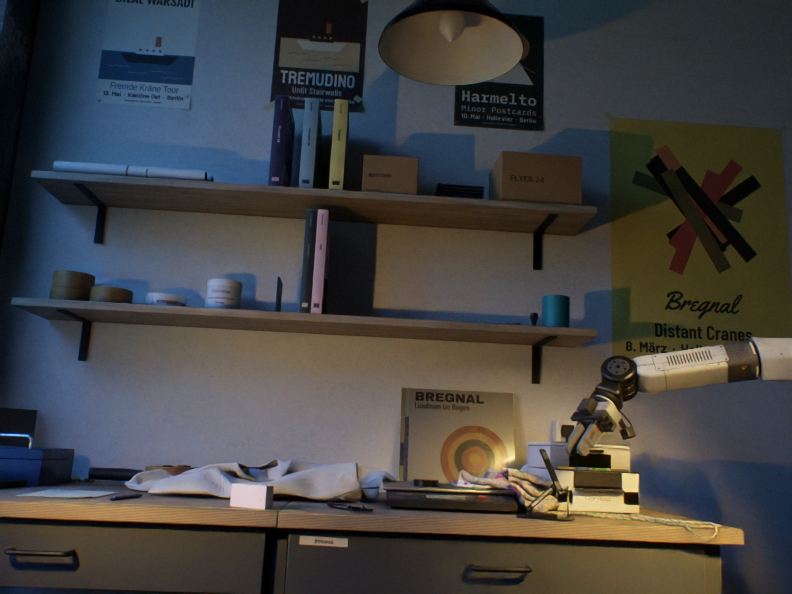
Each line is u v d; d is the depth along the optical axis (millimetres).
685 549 1508
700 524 1532
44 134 2371
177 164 2382
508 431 2250
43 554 1389
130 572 1427
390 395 2284
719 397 2354
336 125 2194
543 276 2393
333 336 2308
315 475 1748
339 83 2474
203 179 2143
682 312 2400
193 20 2482
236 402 2248
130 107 2408
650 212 2460
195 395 2244
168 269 2313
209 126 2414
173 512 1433
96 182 2110
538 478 1747
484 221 2309
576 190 2221
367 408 2272
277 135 2175
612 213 2450
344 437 2250
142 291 2294
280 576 1461
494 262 2390
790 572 2263
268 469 1905
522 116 2496
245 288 2318
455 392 2287
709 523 1514
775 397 2367
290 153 2320
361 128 2449
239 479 1795
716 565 1523
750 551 2267
